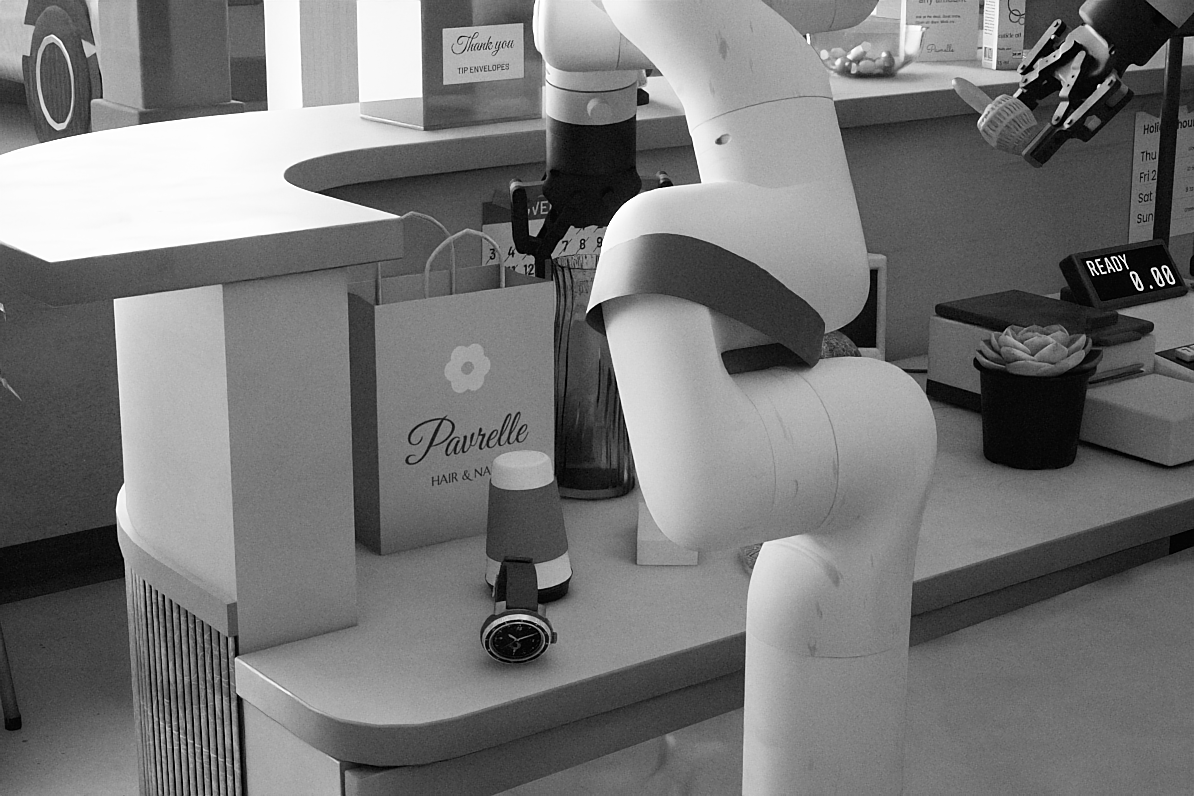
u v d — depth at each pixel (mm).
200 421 1441
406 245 1841
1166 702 1474
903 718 1200
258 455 1425
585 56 1570
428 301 1621
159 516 1525
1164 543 1819
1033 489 1817
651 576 1604
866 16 1255
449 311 1634
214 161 1677
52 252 1319
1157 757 1386
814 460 1107
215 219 1430
